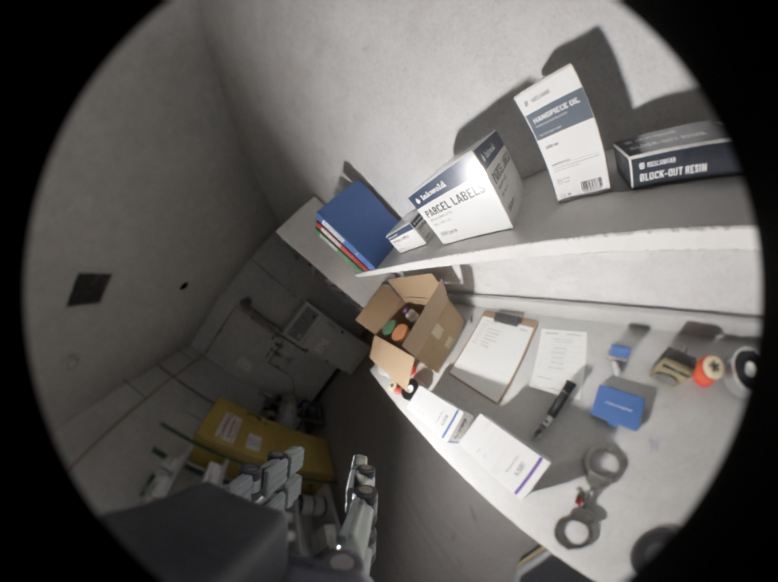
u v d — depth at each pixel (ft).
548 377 1.062
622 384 0.556
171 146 0.961
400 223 1.284
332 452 5.371
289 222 2.372
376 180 1.558
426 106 0.704
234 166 2.529
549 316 1.381
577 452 0.546
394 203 1.724
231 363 6.719
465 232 0.751
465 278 2.085
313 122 1.187
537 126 0.289
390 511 2.556
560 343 1.143
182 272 3.014
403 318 3.115
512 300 1.652
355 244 1.592
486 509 1.659
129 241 1.078
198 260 3.478
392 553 1.579
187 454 1.595
